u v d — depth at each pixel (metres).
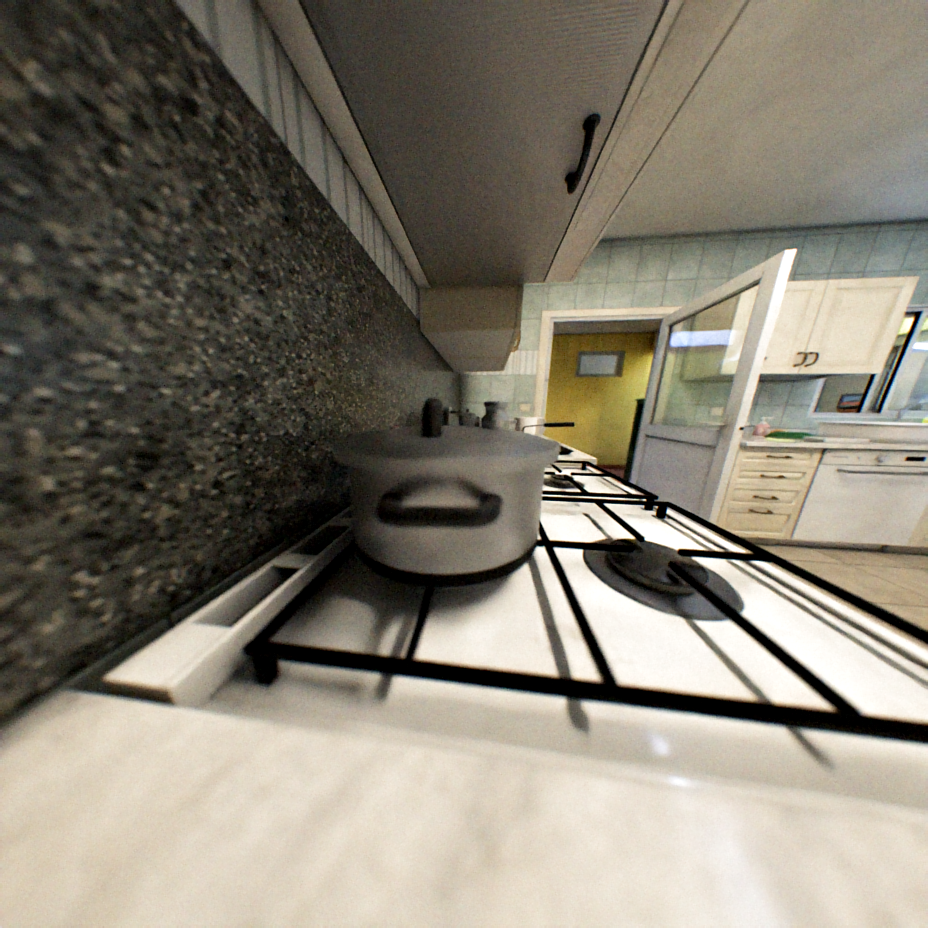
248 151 0.238
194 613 0.210
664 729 0.154
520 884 0.085
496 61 0.274
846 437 1.583
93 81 0.146
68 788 0.105
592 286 1.830
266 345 0.267
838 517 1.461
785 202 1.431
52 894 0.082
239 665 0.181
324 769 0.111
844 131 1.069
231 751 0.117
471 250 0.598
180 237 0.189
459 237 0.553
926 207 1.455
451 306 0.801
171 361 0.187
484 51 0.266
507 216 0.491
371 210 0.477
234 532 0.241
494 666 0.190
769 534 1.535
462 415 1.287
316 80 0.293
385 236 0.543
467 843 0.093
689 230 1.658
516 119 0.328
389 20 0.246
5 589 0.126
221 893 0.083
